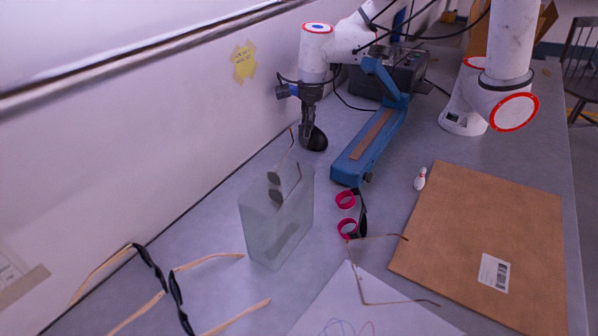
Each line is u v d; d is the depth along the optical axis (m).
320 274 0.608
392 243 0.661
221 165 0.820
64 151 0.478
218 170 0.816
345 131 1.016
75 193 0.514
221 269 0.623
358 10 0.803
